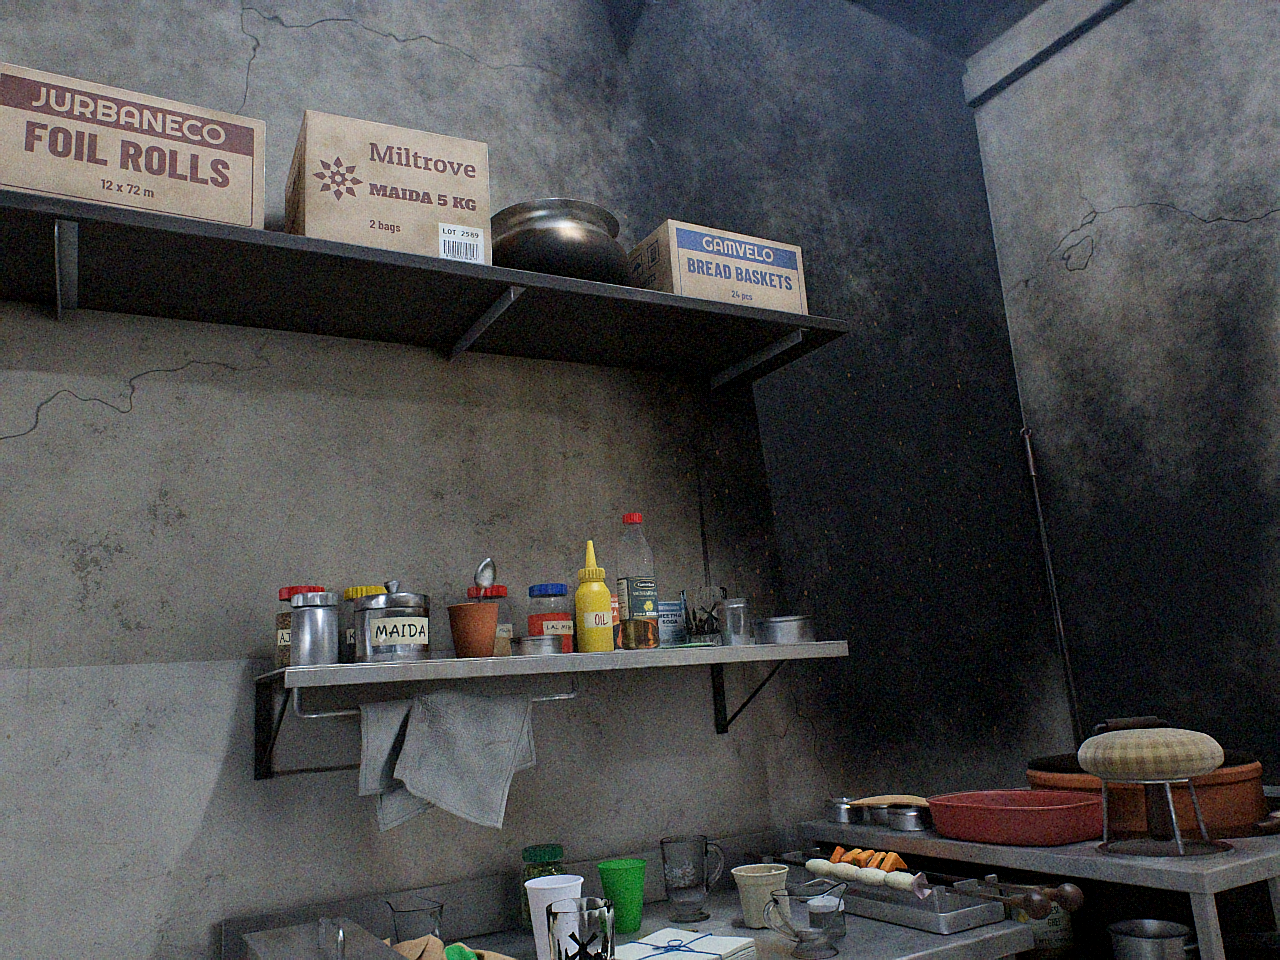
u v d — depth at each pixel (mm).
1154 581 2352
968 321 2687
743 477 2199
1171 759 1399
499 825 1575
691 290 1866
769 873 1591
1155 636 2343
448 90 2053
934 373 2576
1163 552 2335
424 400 1874
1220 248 2250
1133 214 2444
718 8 2491
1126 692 2401
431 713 1574
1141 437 2398
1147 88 2426
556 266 1742
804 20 2638
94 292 1560
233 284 1568
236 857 1551
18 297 1560
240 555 1654
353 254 1512
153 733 1534
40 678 1479
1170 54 2378
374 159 1608
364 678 1415
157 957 1472
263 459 1707
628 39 2323
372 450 1803
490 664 1510
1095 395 2513
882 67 2752
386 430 1825
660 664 1652
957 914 1484
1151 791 1473
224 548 1644
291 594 1570
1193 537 2274
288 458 1727
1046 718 2492
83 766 1480
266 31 1886
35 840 1432
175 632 1581
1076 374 2565
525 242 1741
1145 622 2367
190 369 1681
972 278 2736
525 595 1885
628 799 1894
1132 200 2448
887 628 2304
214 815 1550
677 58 2385
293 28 1915
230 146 1494
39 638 1490
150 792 1515
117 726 1513
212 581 1624
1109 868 1420
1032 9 2741
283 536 1694
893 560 2360
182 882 1509
